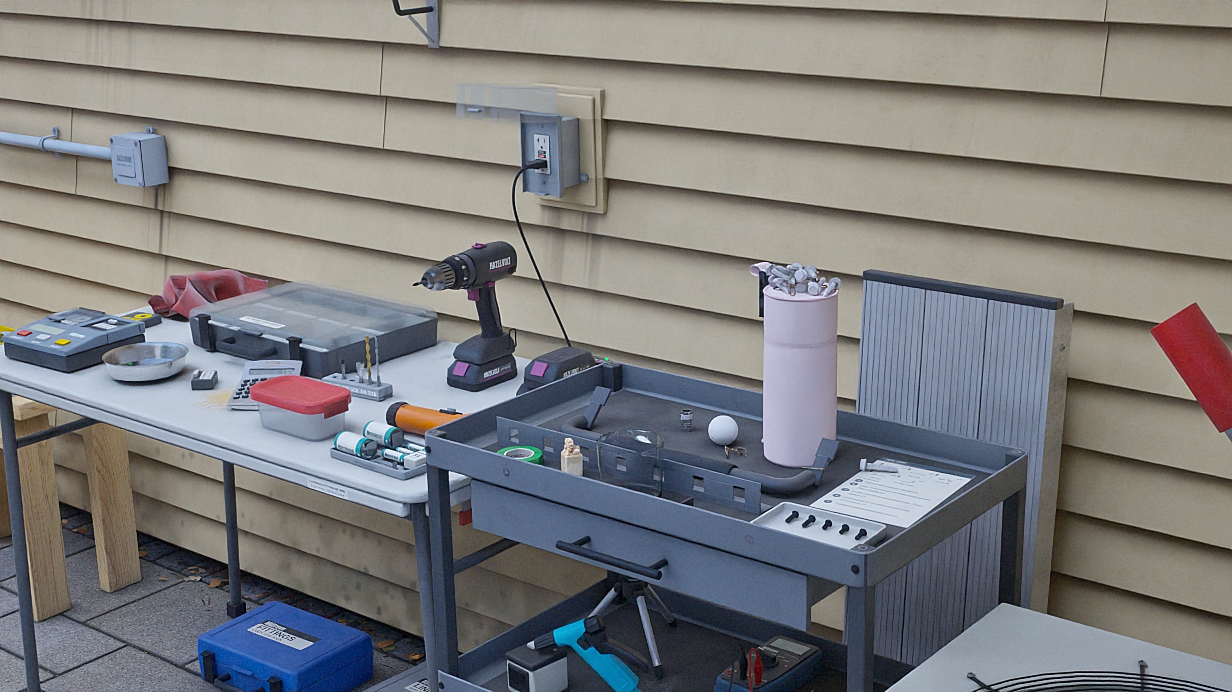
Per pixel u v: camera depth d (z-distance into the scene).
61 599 3.821
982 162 2.475
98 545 3.906
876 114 2.559
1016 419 2.408
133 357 3.089
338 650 3.400
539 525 2.311
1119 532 2.472
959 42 2.445
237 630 3.495
